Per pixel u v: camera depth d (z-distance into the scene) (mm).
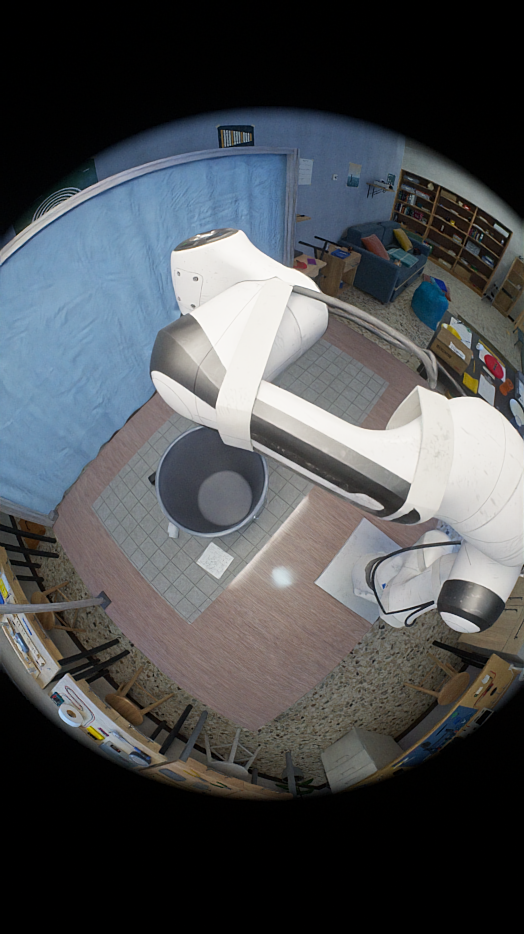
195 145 493
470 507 144
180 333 162
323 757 788
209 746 851
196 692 636
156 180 352
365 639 1366
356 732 932
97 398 817
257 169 522
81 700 518
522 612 758
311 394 1083
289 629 755
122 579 801
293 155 479
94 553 830
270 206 747
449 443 140
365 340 1217
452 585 210
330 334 1223
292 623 763
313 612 777
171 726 1011
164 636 728
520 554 127
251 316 174
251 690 652
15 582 791
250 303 179
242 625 760
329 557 850
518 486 121
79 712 465
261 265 187
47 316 443
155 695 1145
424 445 141
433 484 141
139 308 724
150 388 1059
